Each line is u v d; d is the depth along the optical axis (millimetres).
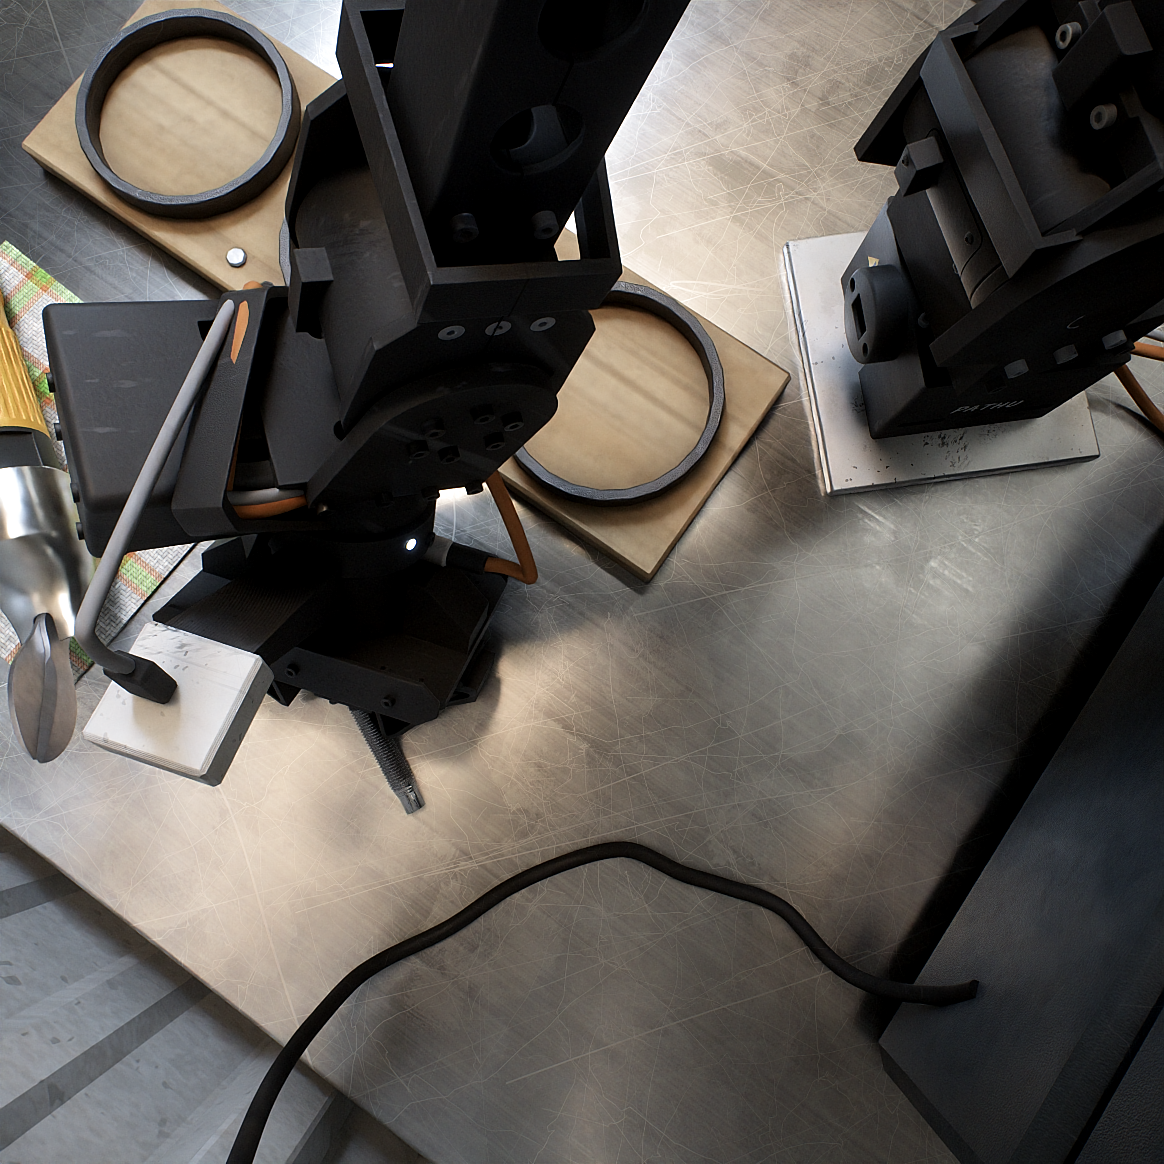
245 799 392
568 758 394
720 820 389
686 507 392
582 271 175
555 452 397
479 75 136
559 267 173
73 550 367
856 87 443
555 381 230
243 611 260
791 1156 368
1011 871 350
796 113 441
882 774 392
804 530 409
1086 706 378
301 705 398
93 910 441
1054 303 253
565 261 174
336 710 398
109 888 387
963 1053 305
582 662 400
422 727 396
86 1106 324
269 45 416
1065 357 307
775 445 415
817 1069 373
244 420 245
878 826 388
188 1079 373
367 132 175
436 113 154
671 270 429
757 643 401
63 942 402
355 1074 374
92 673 401
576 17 161
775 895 380
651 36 139
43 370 422
